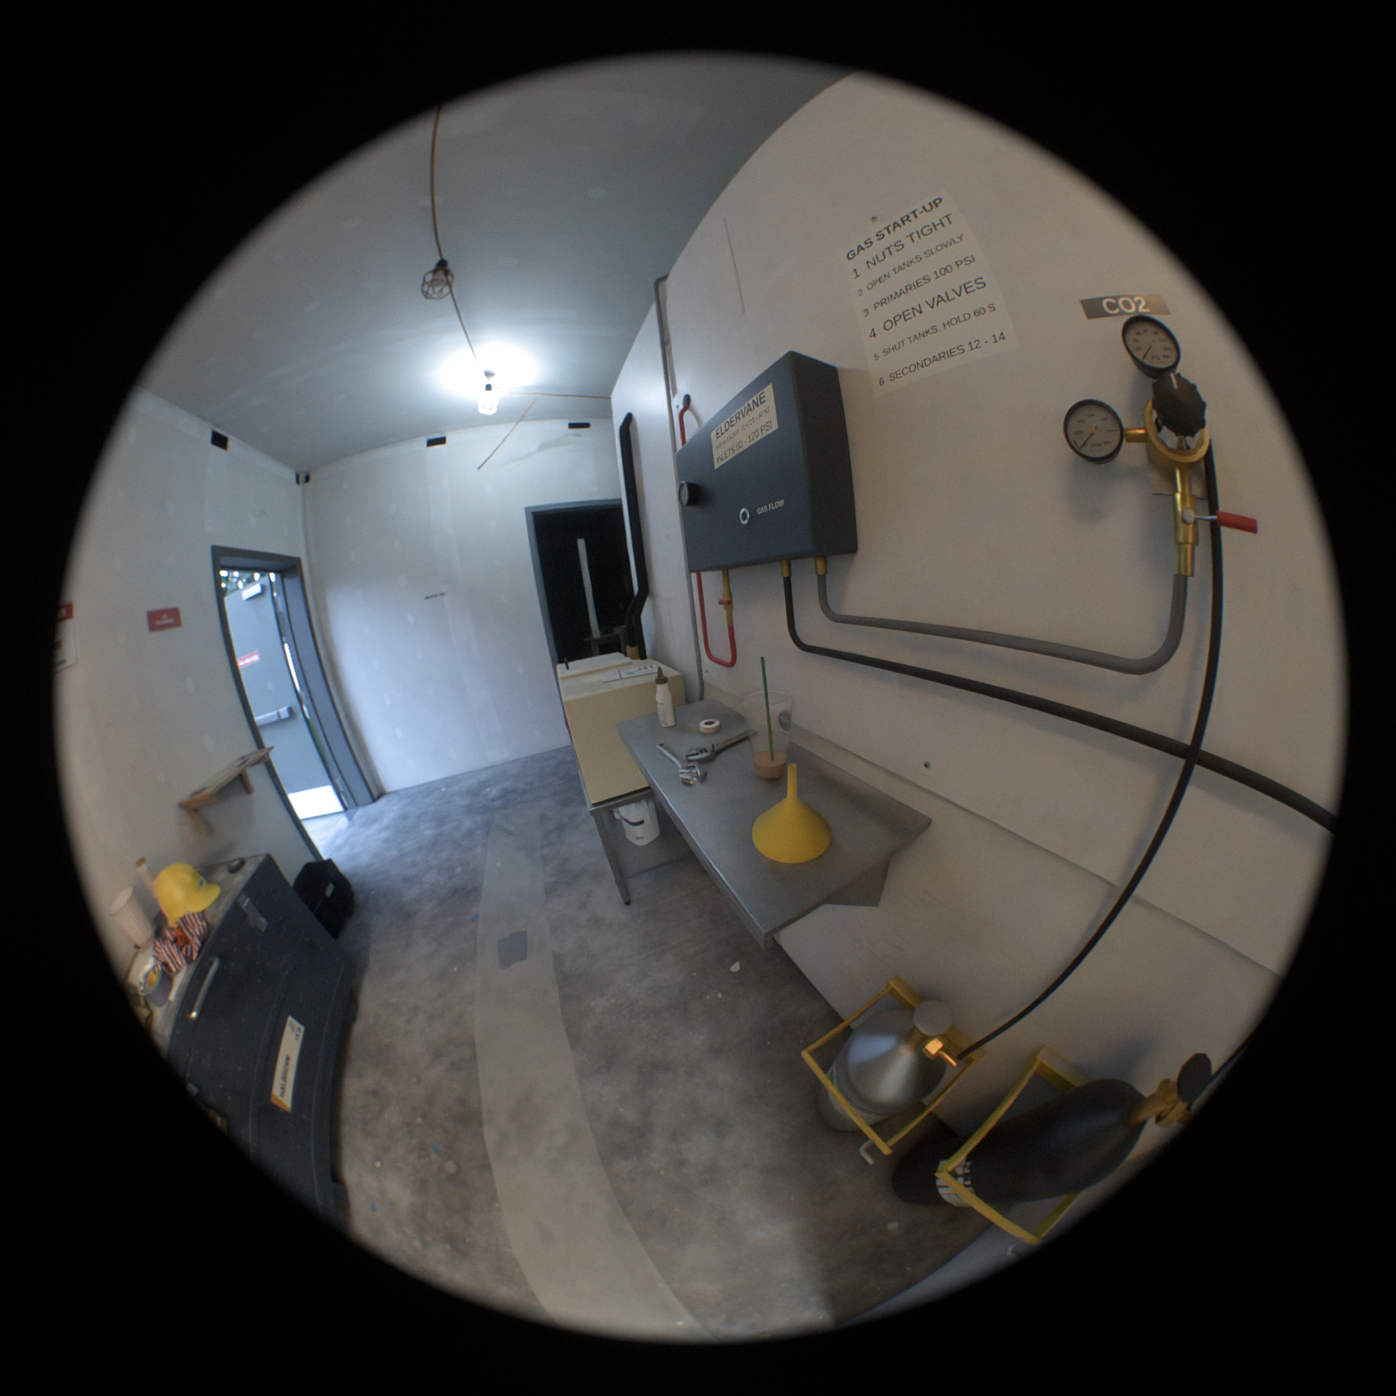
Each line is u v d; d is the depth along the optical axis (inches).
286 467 46.78
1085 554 7.95
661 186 16.98
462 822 77.83
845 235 8.73
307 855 48.85
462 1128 16.36
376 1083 17.19
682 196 19.31
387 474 70.45
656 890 56.40
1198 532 3.57
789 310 14.99
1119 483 5.77
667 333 29.98
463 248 19.27
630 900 54.47
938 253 6.10
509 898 54.54
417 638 88.98
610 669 55.17
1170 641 5.07
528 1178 12.73
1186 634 4.96
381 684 86.25
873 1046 15.23
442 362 45.37
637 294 42.08
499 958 42.02
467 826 76.19
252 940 14.74
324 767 74.65
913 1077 12.30
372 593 78.60
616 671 52.47
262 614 55.36
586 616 235.65
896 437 13.53
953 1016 16.67
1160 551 5.20
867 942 25.66
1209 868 3.63
